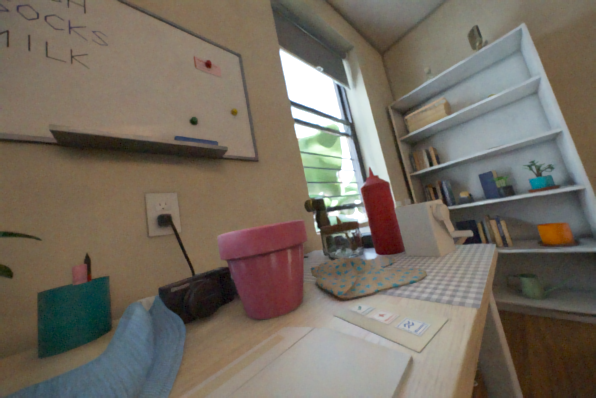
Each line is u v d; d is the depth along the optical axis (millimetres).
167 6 647
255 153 733
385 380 129
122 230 451
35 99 405
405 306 225
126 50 535
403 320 196
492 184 1437
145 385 175
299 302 286
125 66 525
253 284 258
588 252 1210
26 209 370
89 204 426
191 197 563
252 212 679
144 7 598
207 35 724
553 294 1258
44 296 294
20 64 403
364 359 151
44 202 386
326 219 643
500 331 357
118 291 425
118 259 436
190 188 567
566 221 1265
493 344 357
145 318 254
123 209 461
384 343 170
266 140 795
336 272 365
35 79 412
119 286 427
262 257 256
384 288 274
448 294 230
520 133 1391
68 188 411
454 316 188
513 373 353
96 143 433
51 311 291
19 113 387
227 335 240
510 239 1317
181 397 155
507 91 1232
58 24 456
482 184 1523
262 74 866
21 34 413
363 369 142
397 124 1806
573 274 1158
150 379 182
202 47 692
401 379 129
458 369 131
